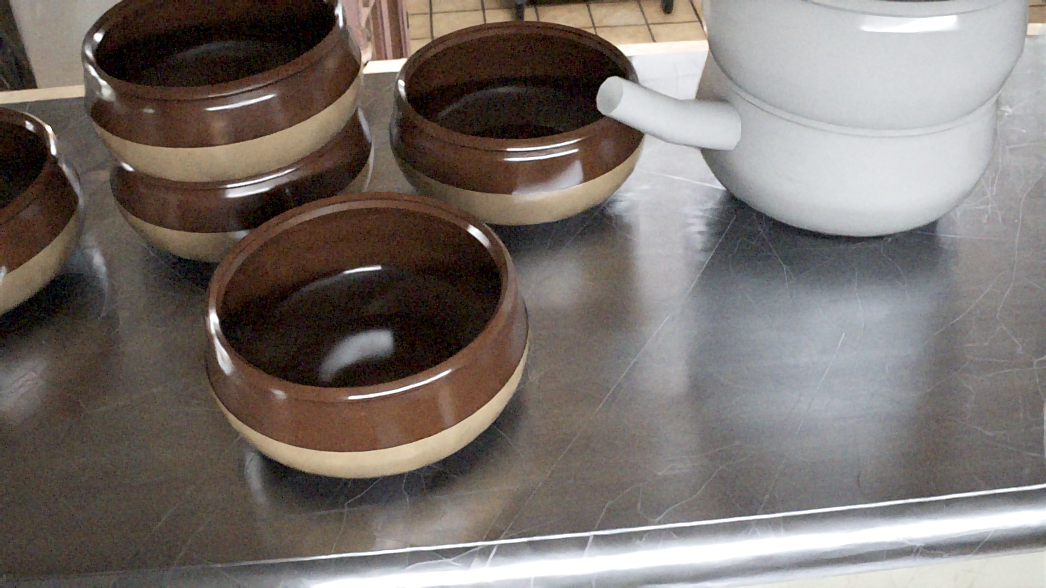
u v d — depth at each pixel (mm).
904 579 889
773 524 358
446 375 340
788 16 396
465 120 526
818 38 392
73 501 368
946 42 385
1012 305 433
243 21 488
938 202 433
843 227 440
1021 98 553
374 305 430
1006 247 461
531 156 437
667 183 501
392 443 343
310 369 406
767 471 373
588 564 353
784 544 357
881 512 360
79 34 3230
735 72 428
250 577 348
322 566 350
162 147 403
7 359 422
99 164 524
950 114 408
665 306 437
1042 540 366
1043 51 590
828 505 361
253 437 352
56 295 451
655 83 568
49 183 429
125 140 408
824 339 421
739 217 480
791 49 400
